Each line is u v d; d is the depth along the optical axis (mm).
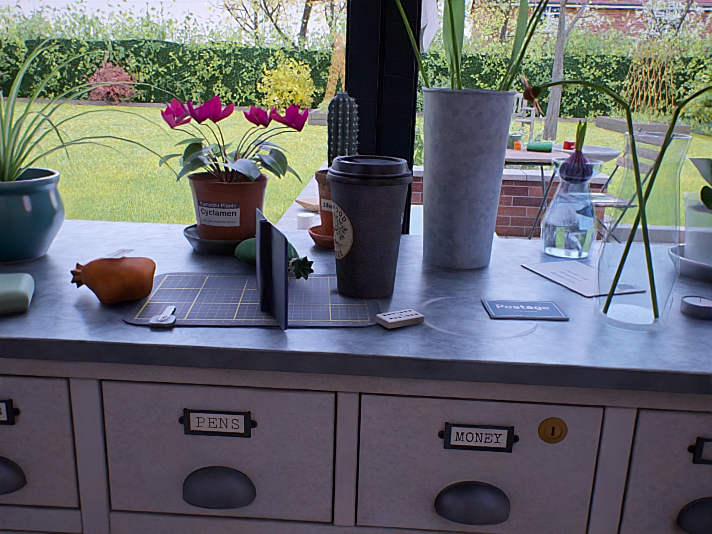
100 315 692
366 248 739
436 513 693
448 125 848
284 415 671
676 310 766
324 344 637
